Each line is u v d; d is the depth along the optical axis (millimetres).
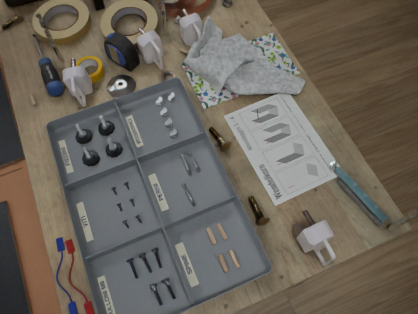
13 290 1320
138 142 736
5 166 1550
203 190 690
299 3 1932
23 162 1558
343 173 685
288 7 1921
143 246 647
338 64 1756
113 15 857
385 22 1865
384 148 1561
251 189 692
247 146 730
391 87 1694
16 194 1497
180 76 808
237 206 670
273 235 654
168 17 884
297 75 803
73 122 754
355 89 1693
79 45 852
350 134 1593
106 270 631
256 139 736
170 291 607
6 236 1405
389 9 1903
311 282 1335
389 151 1554
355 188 674
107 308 604
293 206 676
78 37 856
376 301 1303
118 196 688
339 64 1756
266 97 780
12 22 875
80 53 841
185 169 709
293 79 790
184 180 699
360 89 1692
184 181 698
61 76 814
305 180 697
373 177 698
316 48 1800
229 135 742
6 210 1449
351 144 728
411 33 1830
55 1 888
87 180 691
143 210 675
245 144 732
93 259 636
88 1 912
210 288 615
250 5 896
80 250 620
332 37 1828
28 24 883
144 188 694
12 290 1320
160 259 637
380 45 1801
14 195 1495
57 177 710
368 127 1606
